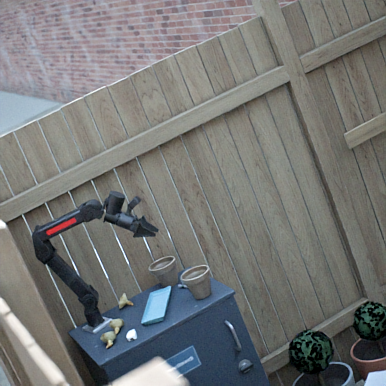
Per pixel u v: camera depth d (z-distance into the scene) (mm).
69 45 13831
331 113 4130
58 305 3777
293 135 4073
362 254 4243
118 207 3506
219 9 8451
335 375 4101
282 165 4073
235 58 3922
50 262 3566
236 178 3999
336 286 4264
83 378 3860
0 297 1922
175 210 3914
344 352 4332
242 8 8014
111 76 12588
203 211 3962
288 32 3951
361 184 4239
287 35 3952
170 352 3436
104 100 3734
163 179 3875
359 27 4127
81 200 3755
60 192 3672
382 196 4291
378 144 4245
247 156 4004
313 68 4017
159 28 10076
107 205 3509
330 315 4273
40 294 3743
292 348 3940
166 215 3902
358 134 4094
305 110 4032
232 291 3495
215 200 3976
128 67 11721
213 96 3908
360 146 4210
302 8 4008
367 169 4240
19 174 3645
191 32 9314
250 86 3917
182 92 3854
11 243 1916
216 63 3893
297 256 4163
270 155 4044
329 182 4125
